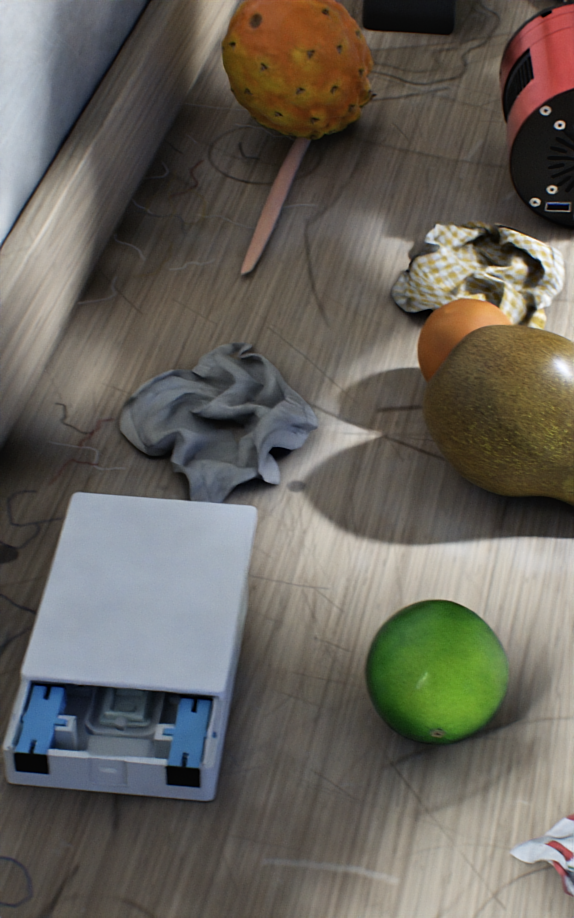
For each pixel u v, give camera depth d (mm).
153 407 913
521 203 1072
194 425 914
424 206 1068
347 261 1024
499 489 856
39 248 912
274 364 953
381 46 1211
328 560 844
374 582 833
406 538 856
